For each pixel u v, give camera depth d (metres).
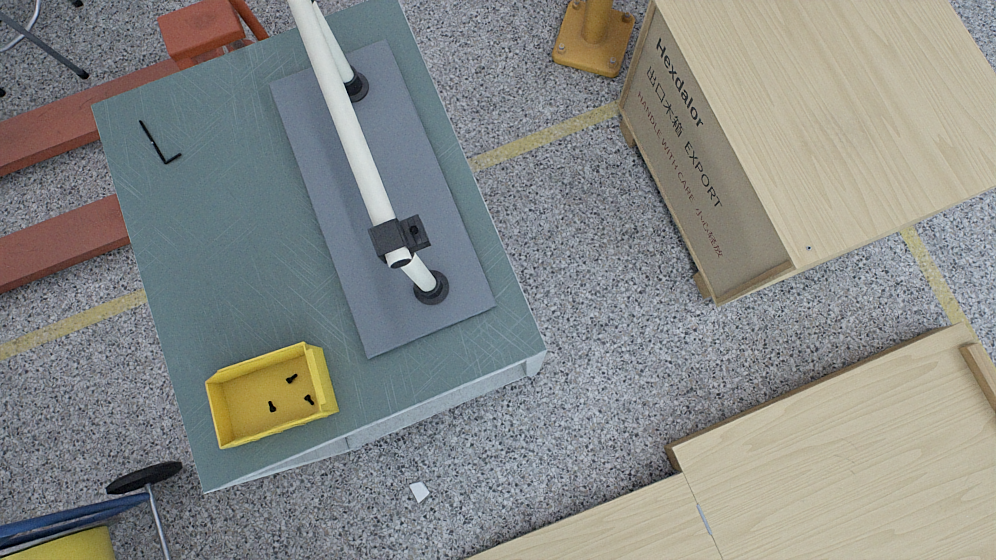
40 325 1.699
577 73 1.815
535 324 0.909
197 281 0.936
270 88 0.987
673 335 1.649
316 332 0.915
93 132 1.730
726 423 1.497
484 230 0.941
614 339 1.651
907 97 1.183
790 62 1.204
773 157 1.165
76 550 1.208
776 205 1.145
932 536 1.428
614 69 1.778
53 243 1.657
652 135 1.566
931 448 1.468
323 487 1.591
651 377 1.628
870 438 1.477
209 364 0.909
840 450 1.473
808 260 1.122
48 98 1.843
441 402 1.490
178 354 0.914
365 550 1.557
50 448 1.630
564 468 1.586
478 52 1.838
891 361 1.513
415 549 1.555
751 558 1.428
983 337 1.627
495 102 1.803
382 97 0.978
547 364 1.642
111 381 1.662
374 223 0.638
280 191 0.963
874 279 1.667
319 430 0.886
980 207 1.700
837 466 1.465
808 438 1.480
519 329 0.908
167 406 1.645
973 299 1.649
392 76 0.985
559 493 1.574
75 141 1.735
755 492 1.458
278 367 0.902
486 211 0.947
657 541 1.459
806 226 1.135
